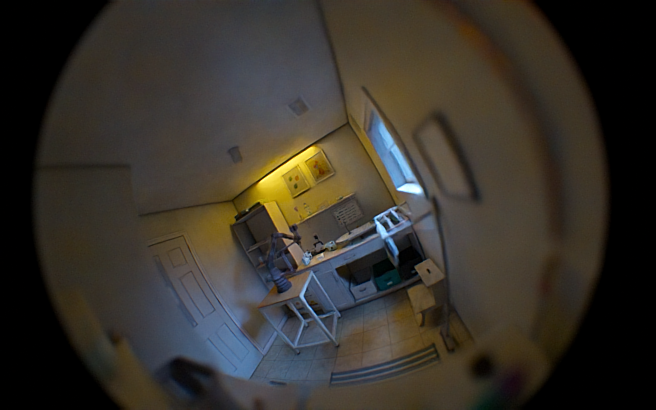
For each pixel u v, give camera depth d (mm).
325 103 1564
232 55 582
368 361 1077
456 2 92
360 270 2441
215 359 607
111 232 439
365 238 2018
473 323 657
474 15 86
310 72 1017
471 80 209
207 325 1325
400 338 1168
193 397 260
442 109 376
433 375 219
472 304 651
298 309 2536
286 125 1620
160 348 379
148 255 628
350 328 1684
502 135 207
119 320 270
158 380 205
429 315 1225
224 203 2727
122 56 177
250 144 1580
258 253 2794
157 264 757
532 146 136
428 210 1002
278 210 2683
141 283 504
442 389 162
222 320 1542
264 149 1866
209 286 1682
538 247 163
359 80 870
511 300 272
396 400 200
